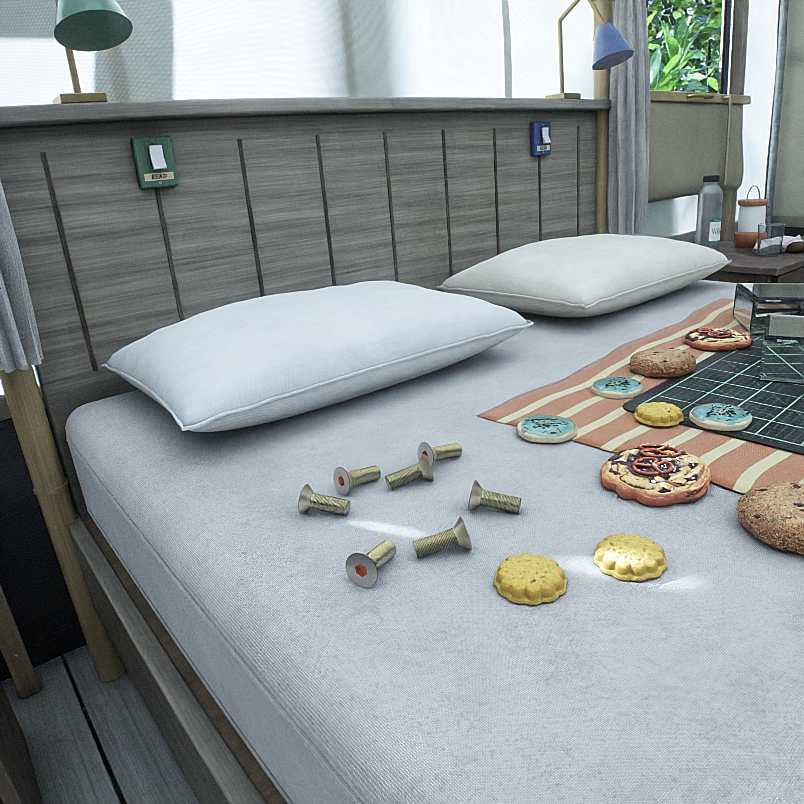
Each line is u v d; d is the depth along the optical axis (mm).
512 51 1620
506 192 1587
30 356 899
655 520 576
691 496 596
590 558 530
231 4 1173
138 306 1093
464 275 1388
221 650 558
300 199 1239
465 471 699
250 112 1098
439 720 385
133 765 1010
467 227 1532
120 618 832
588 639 440
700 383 882
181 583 611
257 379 789
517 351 1118
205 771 624
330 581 530
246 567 560
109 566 950
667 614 457
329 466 739
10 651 1127
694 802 318
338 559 559
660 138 1998
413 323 936
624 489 610
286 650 467
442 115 1408
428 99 1325
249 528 622
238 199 1161
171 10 1101
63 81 1027
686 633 437
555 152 1667
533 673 415
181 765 781
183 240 1115
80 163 983
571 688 400
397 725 387
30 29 978
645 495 597
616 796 327
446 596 499
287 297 1030
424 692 408
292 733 455
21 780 796
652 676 403
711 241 1853
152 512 695
